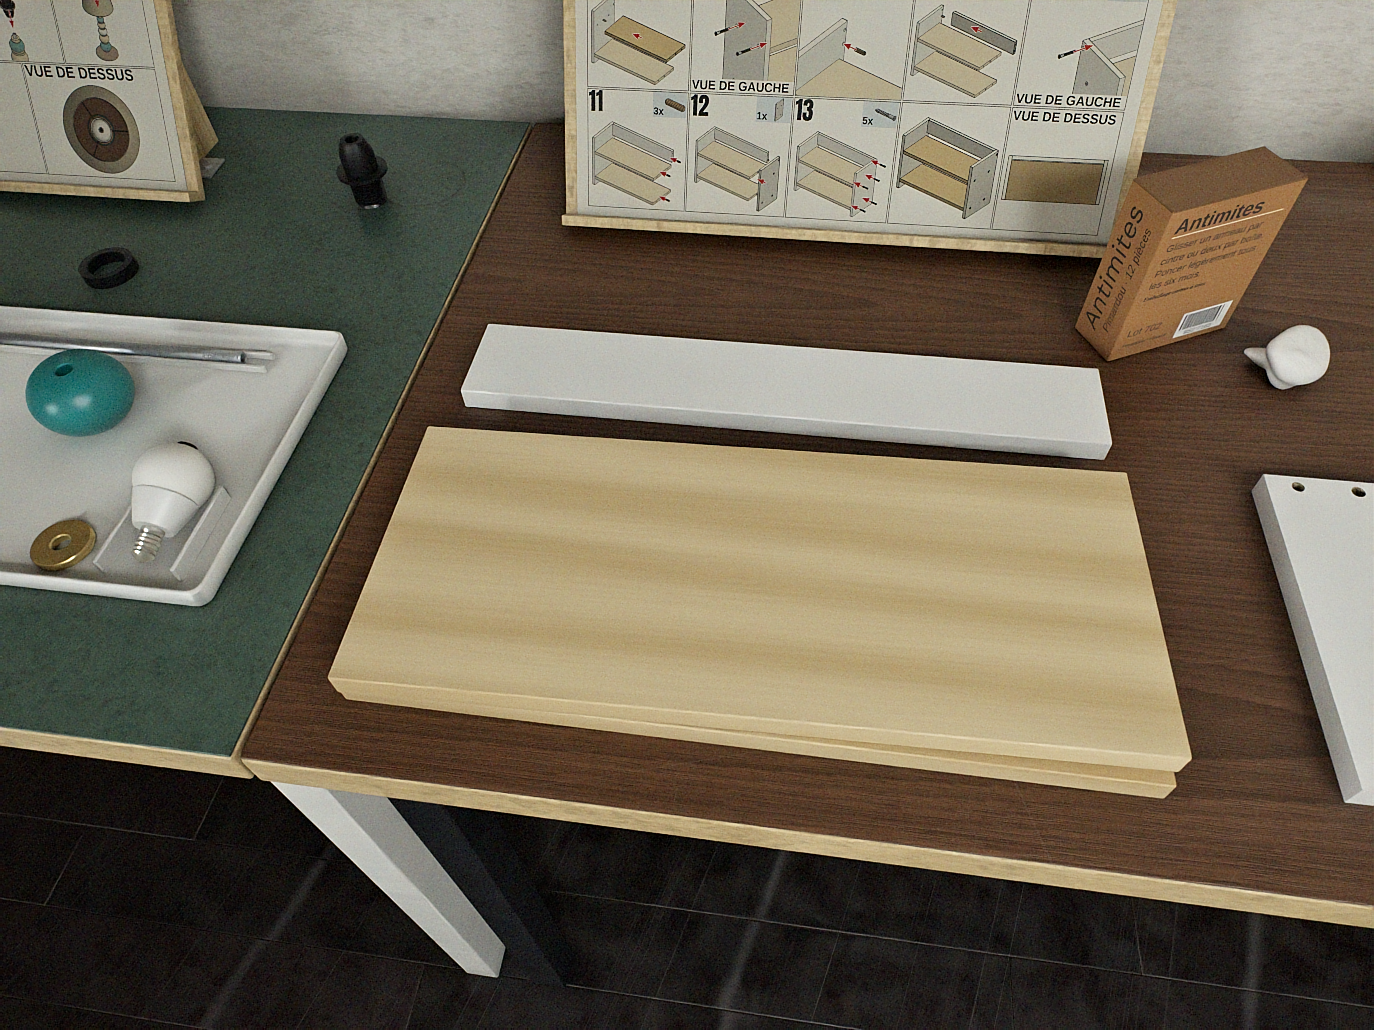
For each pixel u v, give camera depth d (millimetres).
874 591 491
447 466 554
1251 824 441
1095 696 450
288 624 526
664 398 607
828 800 454
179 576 538
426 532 524
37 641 524
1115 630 472
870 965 1103
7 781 1277
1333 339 648
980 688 454
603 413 616
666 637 477
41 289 724
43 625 530
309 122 871
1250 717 475
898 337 662
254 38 859
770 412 597
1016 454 590
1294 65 751
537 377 623
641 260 726
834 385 611
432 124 862
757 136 704
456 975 1109
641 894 1161
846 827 446
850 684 457
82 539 556
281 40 857
